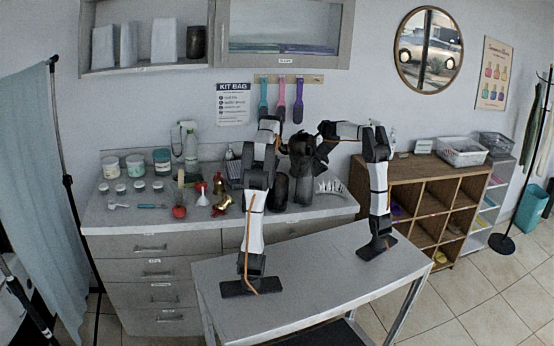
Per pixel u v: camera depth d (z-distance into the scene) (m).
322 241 1.296
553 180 2.934
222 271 1.103
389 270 1.155
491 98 2.133
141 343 1.563
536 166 2.085
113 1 1.229
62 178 1.526
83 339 1.435
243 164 0.934
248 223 0.953
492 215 2.364
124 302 1.374
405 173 1.787
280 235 1.435
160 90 1.515
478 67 1.984
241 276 1.001
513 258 2.390
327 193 1.532
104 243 1.209
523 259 2.356
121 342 1.525
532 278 2.096
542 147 2.007
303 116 1.793
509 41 1.969
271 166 0.929
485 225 2.355
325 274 1.128
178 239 1.300
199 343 1.659
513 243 2.568
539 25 1.996
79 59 1.111
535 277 2.099
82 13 1.025
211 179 1.570
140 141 1.594
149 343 1.580
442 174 1.809
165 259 1.326
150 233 1.251
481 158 1.946
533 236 2.670
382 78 1.822
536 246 2.508
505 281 2.132
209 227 1.285
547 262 2.254
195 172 1.619
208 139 1.699
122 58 1.253
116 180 1.479
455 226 2.182
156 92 1.513
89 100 1.414
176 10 1.356
